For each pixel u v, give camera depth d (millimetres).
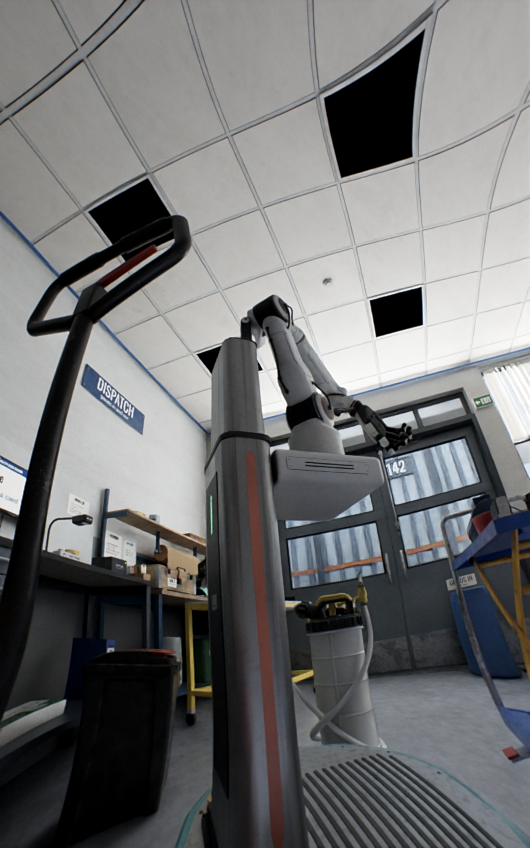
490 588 1041
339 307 3285
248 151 2036
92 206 2234
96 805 1106
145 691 1268
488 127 1969
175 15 1543
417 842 519
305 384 1012
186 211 2386
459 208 2386
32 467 349
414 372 4161
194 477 4331
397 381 4294
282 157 2082
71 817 1086
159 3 1523
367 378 4213
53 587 1902
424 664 2807
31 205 2157
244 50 1623
